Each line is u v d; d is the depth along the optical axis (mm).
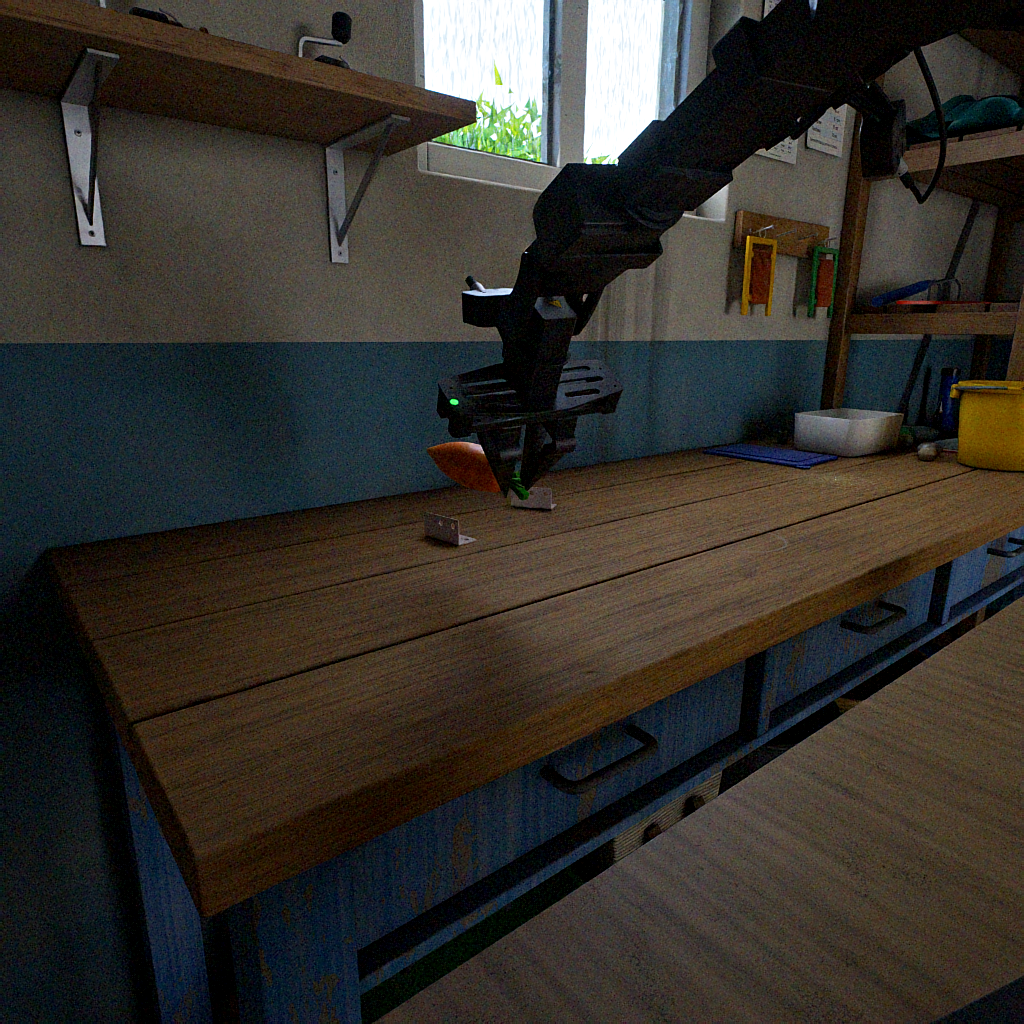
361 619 585
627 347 1277
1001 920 318
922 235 1901
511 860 552
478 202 1020
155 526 837
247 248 837
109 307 761
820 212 1574
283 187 848
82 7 538
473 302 573
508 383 545
